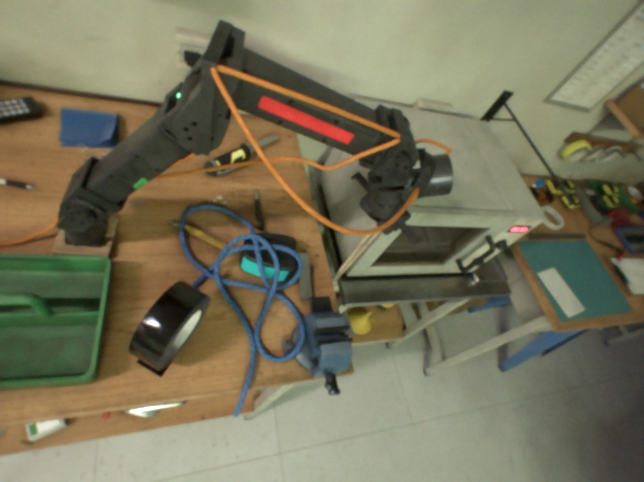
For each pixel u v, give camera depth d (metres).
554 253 1.250
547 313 1.098
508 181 0.922
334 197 1.015
